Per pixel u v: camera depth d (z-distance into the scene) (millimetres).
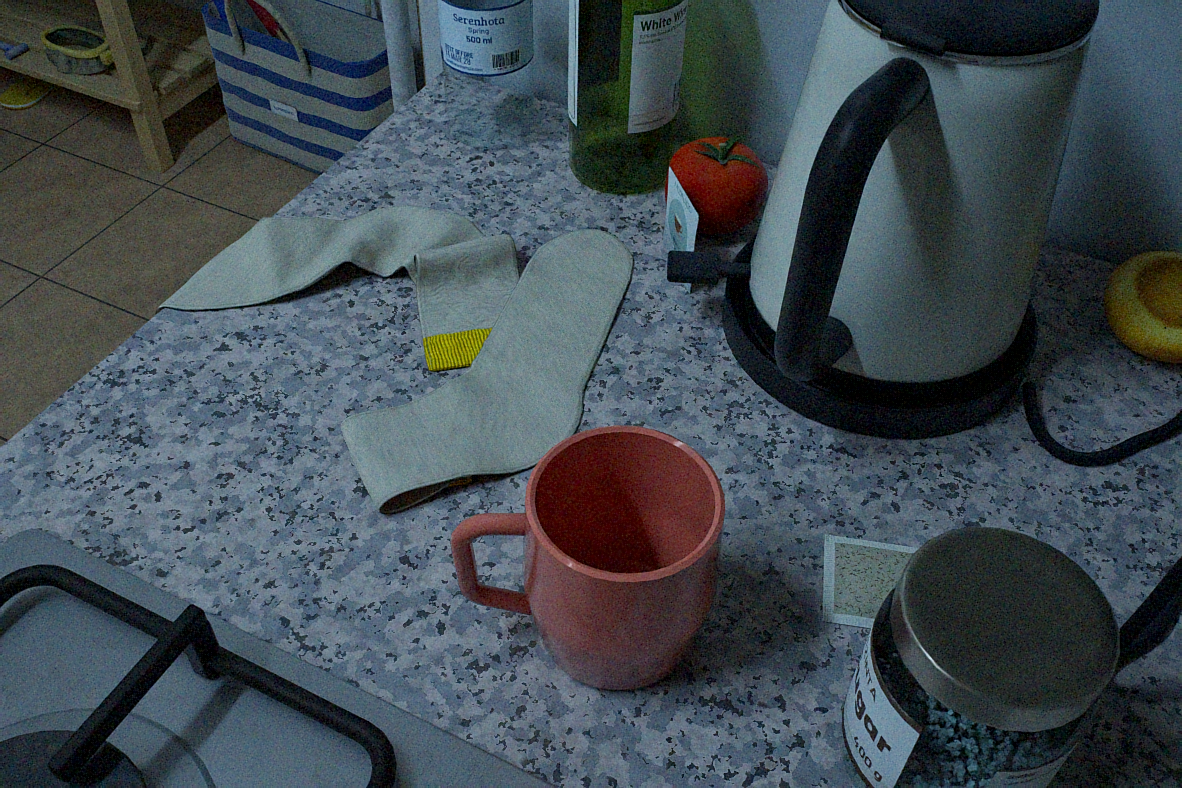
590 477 498
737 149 709
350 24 2224
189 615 463
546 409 612
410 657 506
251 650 500
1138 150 672
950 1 486
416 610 523
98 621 509
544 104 837
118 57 2139
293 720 477
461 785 458
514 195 755
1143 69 641
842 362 591
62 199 2251
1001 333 588
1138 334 631
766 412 618
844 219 472
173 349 644
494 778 460
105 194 2266
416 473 565
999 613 399
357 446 581
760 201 708
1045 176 529
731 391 629
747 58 753
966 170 508
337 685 489
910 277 547
